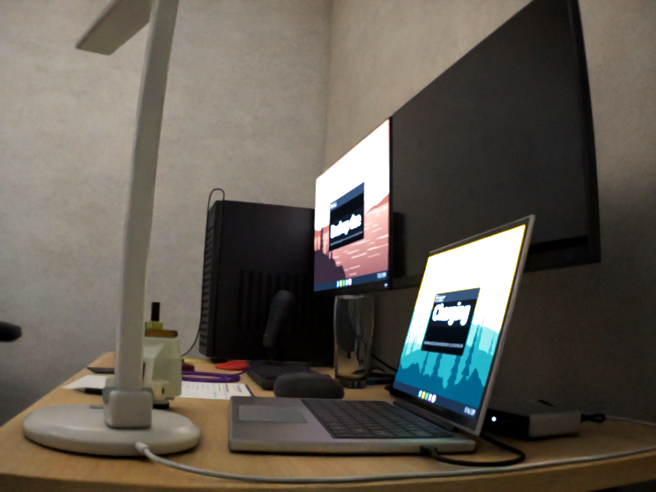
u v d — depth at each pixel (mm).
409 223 1012
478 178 792
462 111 840
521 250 547
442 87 905
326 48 2528
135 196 473
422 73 1544
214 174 2348
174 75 2340
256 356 1565
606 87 844
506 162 724
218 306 1548
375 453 504
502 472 445
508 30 719
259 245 1595
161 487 371
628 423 667
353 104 2128
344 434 532
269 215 1611
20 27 2178
